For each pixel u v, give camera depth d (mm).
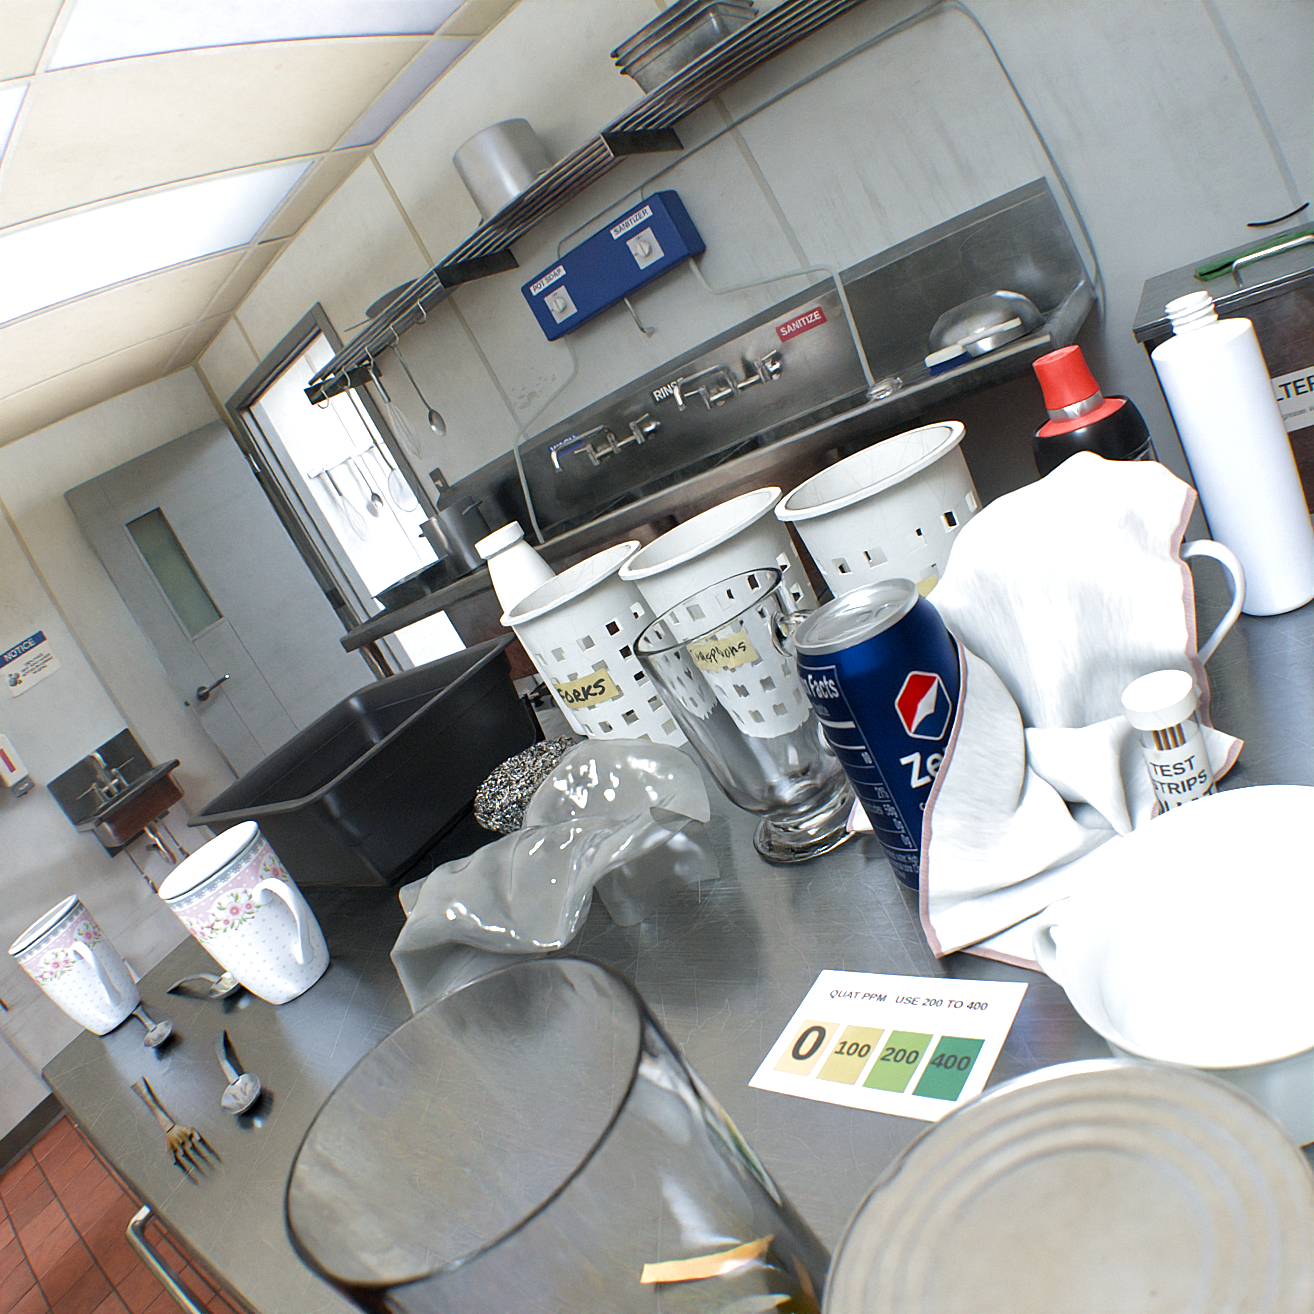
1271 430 357
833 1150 262
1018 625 340
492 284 2807
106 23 1295
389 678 935
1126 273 1878
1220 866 240
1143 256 1836
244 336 3571
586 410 2848
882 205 2090
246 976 545
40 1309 1658
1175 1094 119
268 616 3810
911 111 1924
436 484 3420
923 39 1811
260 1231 343
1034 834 323
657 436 2720
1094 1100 127
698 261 2422
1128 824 309
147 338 3146
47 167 1631
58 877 3004
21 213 1730
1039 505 358
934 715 318
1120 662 326
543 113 2388
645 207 2292
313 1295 292
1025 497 370
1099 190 1808
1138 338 1392
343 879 702
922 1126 254
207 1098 485
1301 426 1314
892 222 2101
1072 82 1703
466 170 2288
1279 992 217
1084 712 344
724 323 2487
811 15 1776
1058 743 329
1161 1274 94
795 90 2028
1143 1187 108
